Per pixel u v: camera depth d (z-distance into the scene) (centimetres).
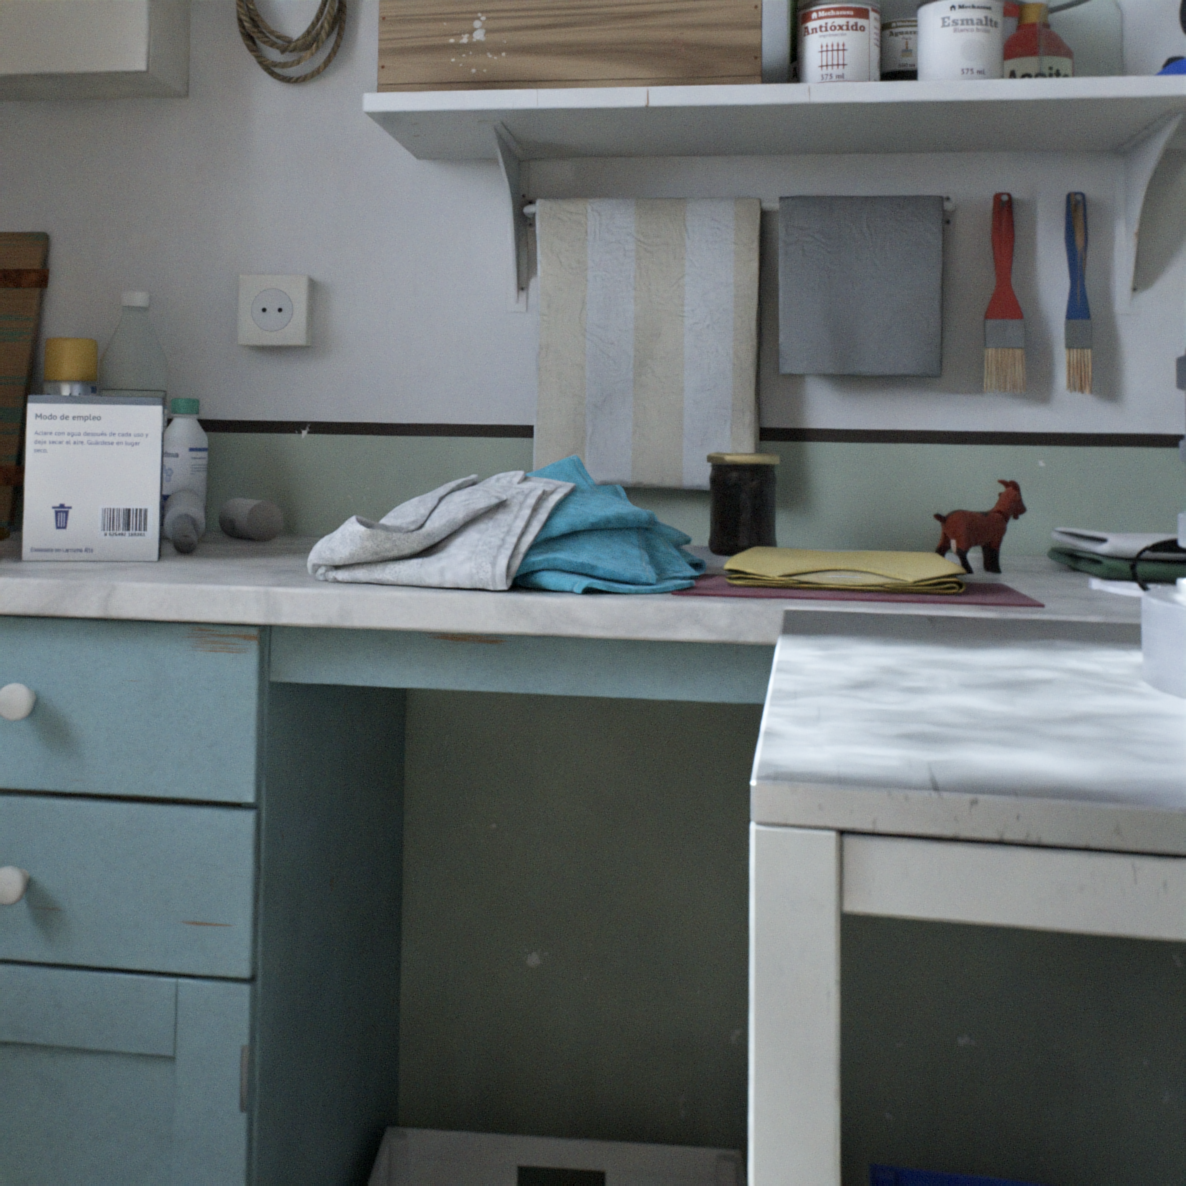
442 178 187.5
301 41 188.1
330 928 149.0
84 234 194.9
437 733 183.1
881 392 176.9
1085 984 169.1
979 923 55.3
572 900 179.1
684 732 178.2
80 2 181.5
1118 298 172.9
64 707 129.1
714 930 176.2
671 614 119.0
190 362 191.4
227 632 127.1
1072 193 172.6
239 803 128.1
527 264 184.9
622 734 179.4
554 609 120.6
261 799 127.8
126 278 193.5
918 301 170.8
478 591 123.9
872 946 173.1
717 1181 160.7
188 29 193.3
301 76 189.7
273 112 191.7
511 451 183.8
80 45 181.1
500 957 180.1
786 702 73.8
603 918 178.4
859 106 153.3
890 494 175.9
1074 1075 168.7
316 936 143.9
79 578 128.9
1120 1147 167.4
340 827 152.7
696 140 172.5
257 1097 126.2
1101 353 173.0
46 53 181.8
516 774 181.2
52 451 144.8
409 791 183.2
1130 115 155.4
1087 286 173.7
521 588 126.8
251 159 191.7
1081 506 172.3
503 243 185.7
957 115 156.8
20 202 196.7
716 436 173.6
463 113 159.9
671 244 176.0
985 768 59.8
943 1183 157.7
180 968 125.9
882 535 175.8
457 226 186.8
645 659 123.2
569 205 178.9
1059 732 67.4
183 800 128.9
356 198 189.1
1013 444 174.0
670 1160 162.6
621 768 179.2
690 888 176.9
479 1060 179.8
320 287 189.2
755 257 174.4
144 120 194.5
